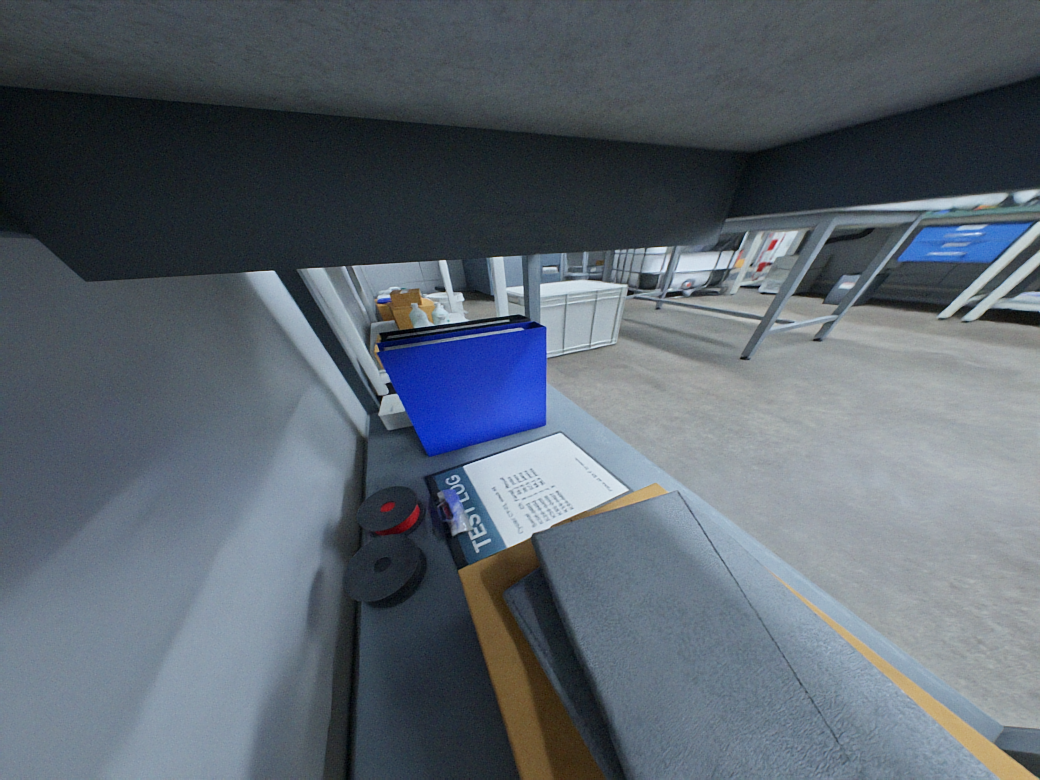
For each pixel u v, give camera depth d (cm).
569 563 21.1
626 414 99.3
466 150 17.2
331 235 17.3
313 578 36.2
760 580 19.5
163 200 14.0
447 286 193.5
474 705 26.5
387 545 37.0
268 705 24.1
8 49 9.1
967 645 40.9
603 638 17.0
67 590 15.5
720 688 14.9
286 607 30.1
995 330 160.5
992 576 48.7
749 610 17.9
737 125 18.2
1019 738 22.5
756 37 10.2
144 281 28.2
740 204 26.4
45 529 15.6
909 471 70.5
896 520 58.9
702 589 19.1
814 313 211.5
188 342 30.8
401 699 27.0
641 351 155.1
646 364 138.6
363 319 180.7
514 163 18.5
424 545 41.1
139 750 15.9
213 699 20.3
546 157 18.9
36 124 11.6
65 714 13.9
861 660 15.6
